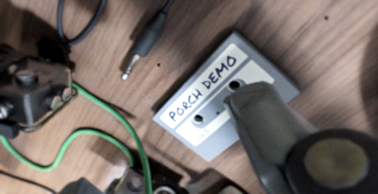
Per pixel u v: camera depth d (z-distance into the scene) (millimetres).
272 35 171
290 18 163
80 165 287
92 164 281
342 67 170
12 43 225
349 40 162
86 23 199
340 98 181
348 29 159
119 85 220
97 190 80
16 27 216
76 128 259
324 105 186
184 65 197
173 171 256
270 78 176
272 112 54
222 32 178
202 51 188
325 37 164
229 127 204
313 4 156
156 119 217
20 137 288
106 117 242
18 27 216
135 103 226
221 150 217
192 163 245
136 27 191
